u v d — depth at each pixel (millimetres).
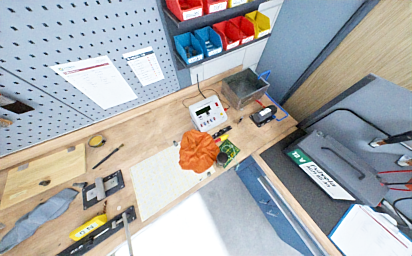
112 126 958
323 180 712
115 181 760
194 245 1319
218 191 1547
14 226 689
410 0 579
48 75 582
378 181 620
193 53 721
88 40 555
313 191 761
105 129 945
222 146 886
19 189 751
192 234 1358
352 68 778
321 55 890
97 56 607
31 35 486
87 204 715
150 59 729
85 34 539
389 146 639
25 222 641
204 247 1313
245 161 1131
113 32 573
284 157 854
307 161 732
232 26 767
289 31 984
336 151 684
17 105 581
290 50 1033
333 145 702
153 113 1021
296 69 1056
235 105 1011
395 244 666
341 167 645
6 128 664
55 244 652
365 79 576
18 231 629
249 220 1419
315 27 855
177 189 755
